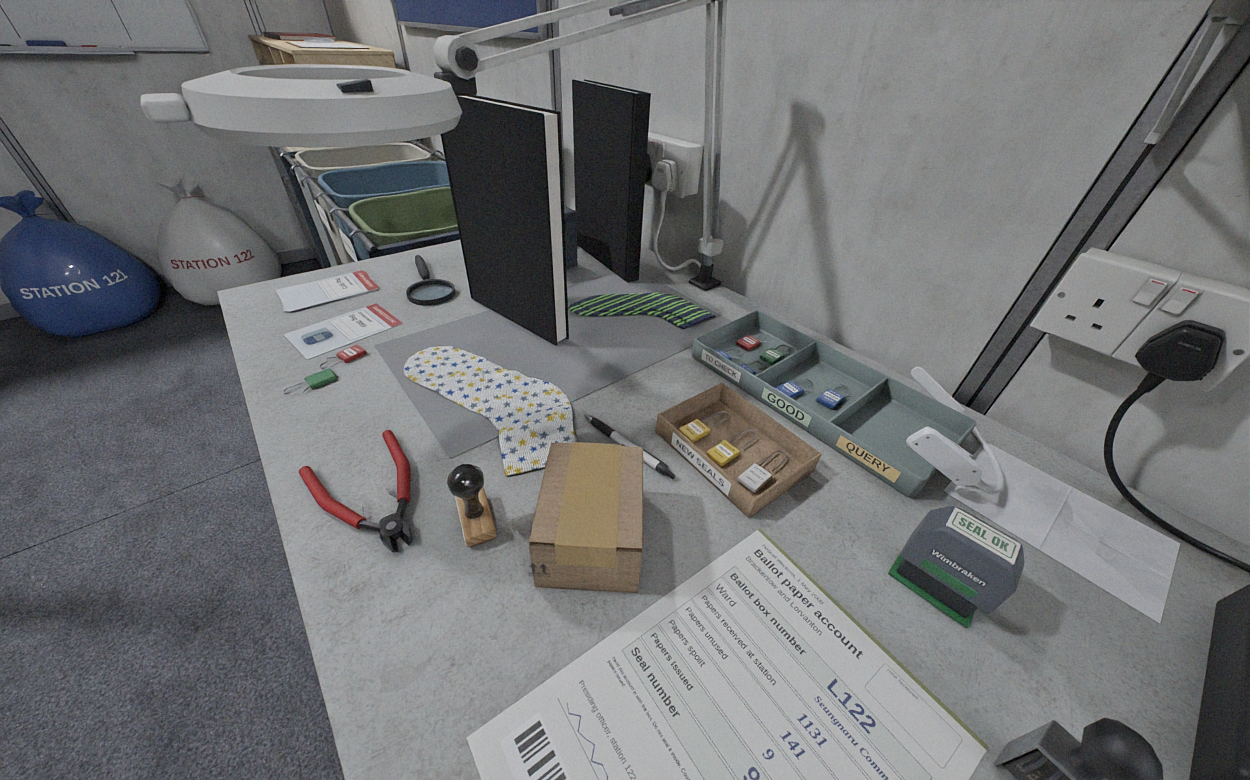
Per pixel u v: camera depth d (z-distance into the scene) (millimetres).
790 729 317
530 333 701
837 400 589
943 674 349
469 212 662
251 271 2207
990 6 471
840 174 647
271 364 615
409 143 1698
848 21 572
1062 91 454
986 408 610
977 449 545
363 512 434
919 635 371
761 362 655
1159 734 325
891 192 605
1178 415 475
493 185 597
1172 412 478
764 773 297
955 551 354
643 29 816
